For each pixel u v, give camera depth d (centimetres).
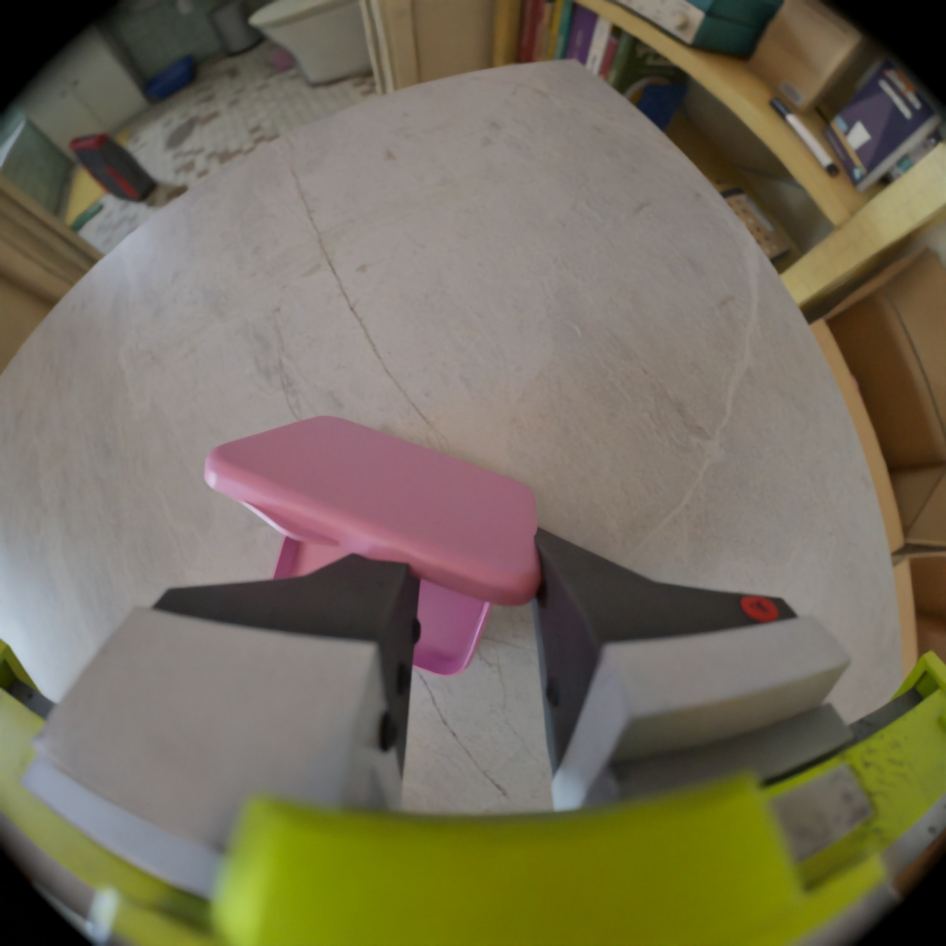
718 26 20.7
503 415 15.9
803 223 51.1
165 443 15.6
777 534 15.7
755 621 5.0
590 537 15.6
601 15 30.1
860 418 37.8
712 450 15.9
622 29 33.1
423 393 15.9
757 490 15.8
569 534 15.6
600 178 17.0
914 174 13.3
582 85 17.9
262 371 15.9
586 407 16.0
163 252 16.5
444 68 58.1
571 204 16.8
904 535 37.2
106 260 16.5
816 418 16.2
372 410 15.8
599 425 15.9
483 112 17.4
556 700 6.3
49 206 97.2
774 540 15.7
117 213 103.4
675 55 27.8
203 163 104.8
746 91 25.5
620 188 17.0
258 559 15.3
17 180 66.1
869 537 15.7
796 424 16.1
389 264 16.4
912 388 42.8
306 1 64.0
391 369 16.0
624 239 16.7
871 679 15.0
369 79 108.8
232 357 16.0
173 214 16.7
